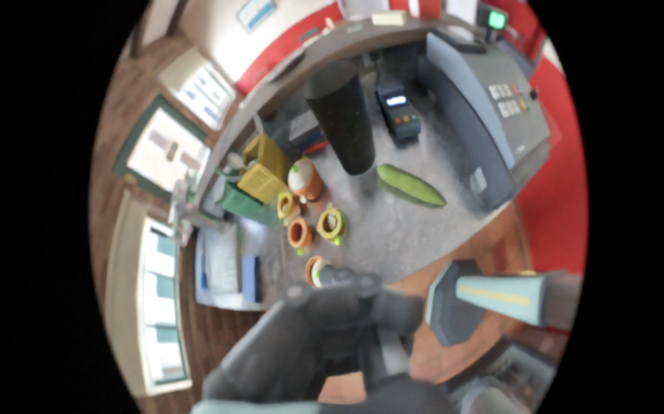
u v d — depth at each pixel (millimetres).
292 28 1311
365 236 302
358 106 195
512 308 125
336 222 302
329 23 1276
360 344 57
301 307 52
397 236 276
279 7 921
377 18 222
